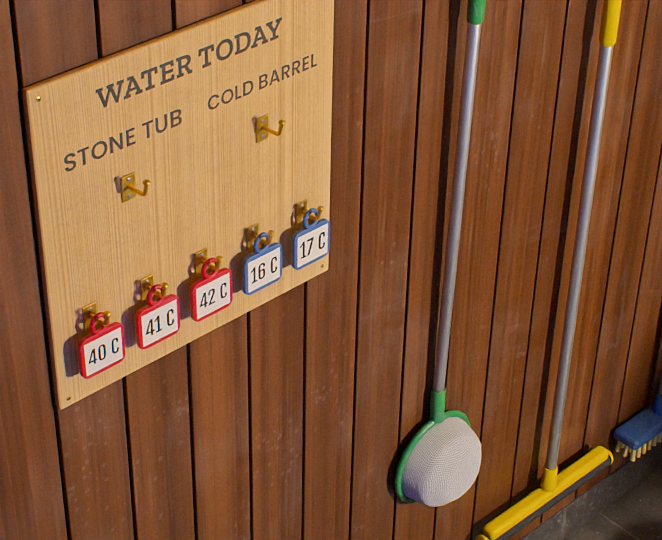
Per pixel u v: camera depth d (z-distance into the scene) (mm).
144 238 2092
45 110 1875
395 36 2295
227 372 2367
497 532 3105
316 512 2713
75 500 2251
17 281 1985
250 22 2052
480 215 2662
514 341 2931
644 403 3452
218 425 2409
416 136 2443
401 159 2437
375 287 2540
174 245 2139
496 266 2781
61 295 2030
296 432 2564
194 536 2494
